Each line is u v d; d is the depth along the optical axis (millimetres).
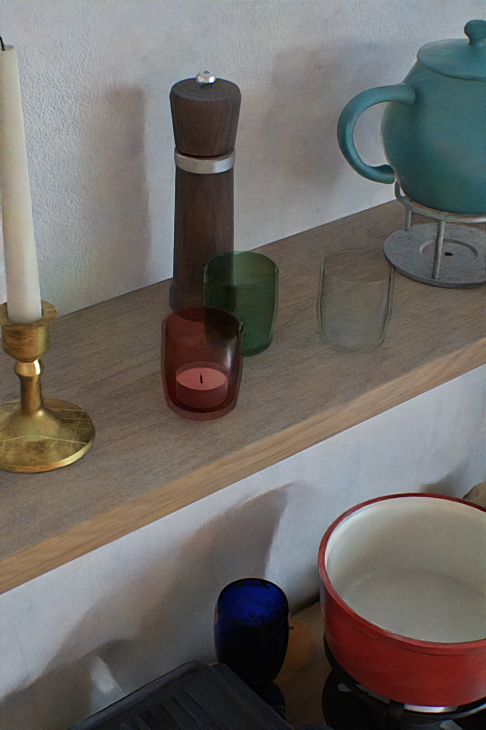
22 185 751
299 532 1361
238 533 1290
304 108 1074
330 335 988
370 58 1099
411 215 1177
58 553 786
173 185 1018
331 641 1168
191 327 993
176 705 1132
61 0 874
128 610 1230
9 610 1120
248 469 872
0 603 1109
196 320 997
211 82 910
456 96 975
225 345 971
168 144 995
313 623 1388
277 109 1054
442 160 985
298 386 925
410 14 1106
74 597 1170
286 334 988
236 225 1085
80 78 913
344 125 982
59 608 1163
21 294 788
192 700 1137
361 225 1156
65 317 1000
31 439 839
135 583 1218
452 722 1231
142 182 995
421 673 1099
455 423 1467
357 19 1067
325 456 1328
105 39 912
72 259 985
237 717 1122
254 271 1075
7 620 1125
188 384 893
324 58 1063
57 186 943
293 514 1338
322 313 1017
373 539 1260
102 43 912
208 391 878
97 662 1236
